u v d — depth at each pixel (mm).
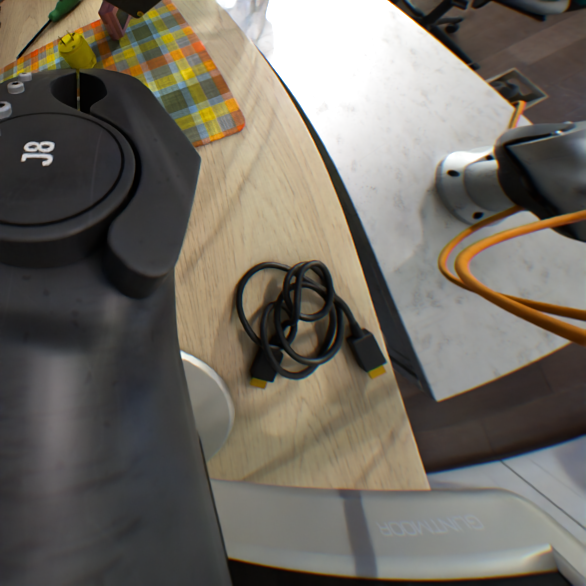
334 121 210
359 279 82
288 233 135
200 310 142
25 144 50
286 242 133
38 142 51
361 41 211
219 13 260
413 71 148
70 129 56
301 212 136
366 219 142
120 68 293
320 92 234
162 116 60
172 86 249
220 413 77
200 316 139
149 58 279
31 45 408
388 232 119
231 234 162
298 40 277
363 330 61
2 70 414
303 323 92
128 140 53
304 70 258
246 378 90
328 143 206
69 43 280
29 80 92
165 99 247
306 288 105
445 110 108
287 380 73
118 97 72
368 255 128
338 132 202
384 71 178
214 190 186
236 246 155
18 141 51
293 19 293
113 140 51
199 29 265
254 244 147
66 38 287
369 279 123
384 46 185
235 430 67
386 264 106
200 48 251
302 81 255
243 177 178
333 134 206
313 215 129
